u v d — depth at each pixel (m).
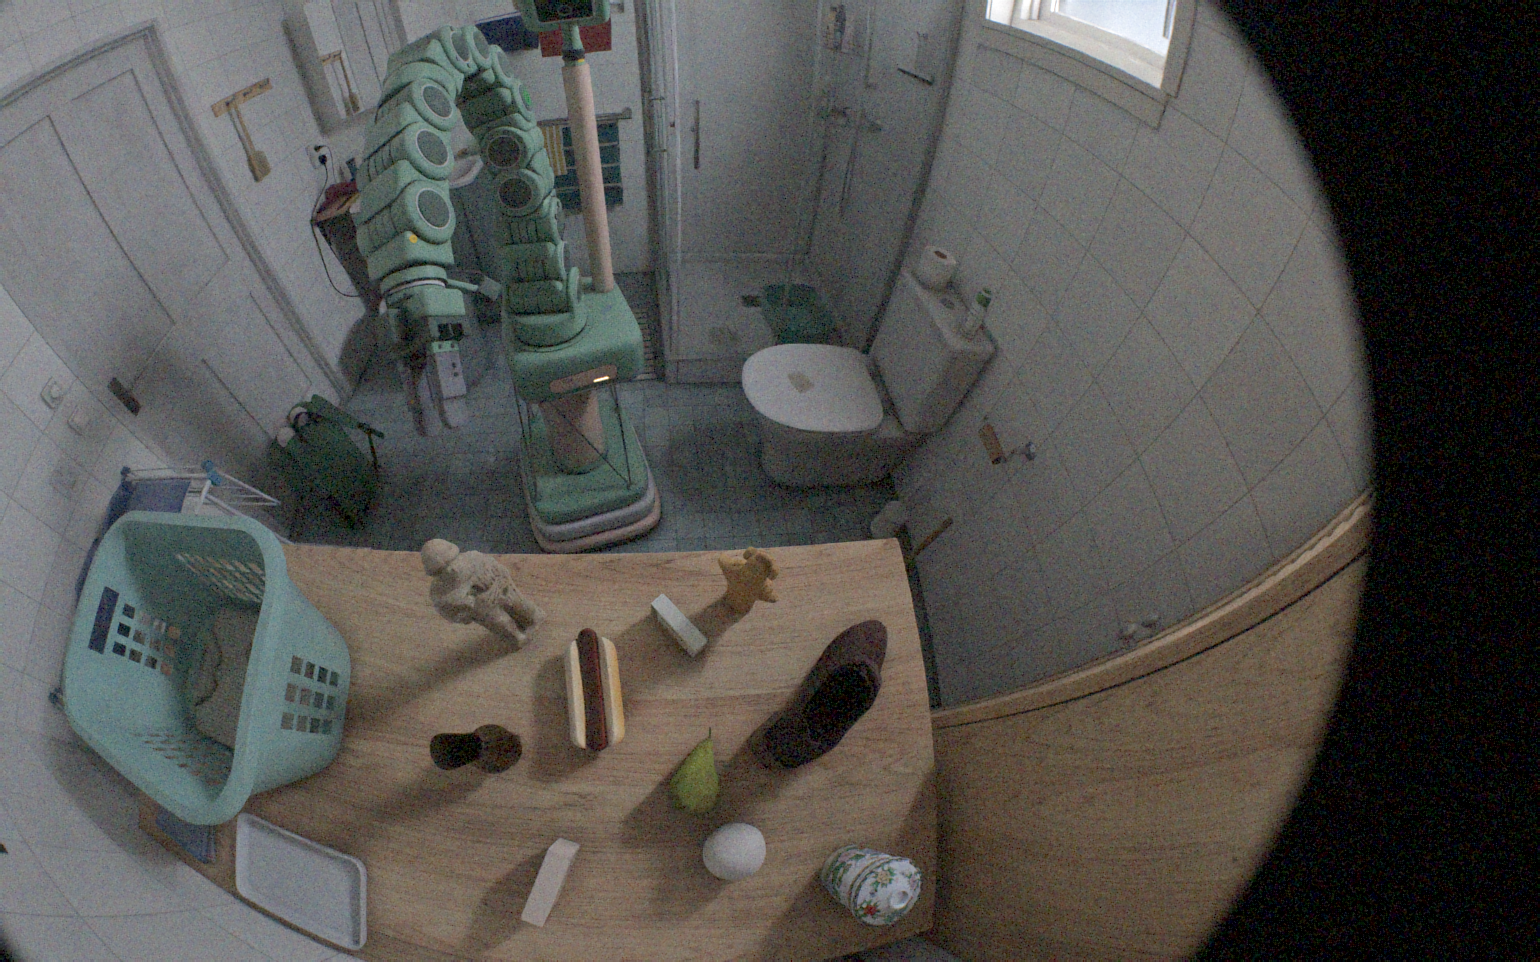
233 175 1.167
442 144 0.404
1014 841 0.242
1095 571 0.586
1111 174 0.391
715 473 1.726
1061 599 0.686
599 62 1.510
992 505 0.994
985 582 1.004
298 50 1.250
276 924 0.315
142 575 0.496
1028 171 0.633
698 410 1.901
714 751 0.470
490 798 0.457
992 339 0.945
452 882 0.391
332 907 0.350
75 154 0.494
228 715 0.482
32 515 0.536
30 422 0.533
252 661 0.335
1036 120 0.535
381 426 2.042
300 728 0.476
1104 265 0.494
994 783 0.313
